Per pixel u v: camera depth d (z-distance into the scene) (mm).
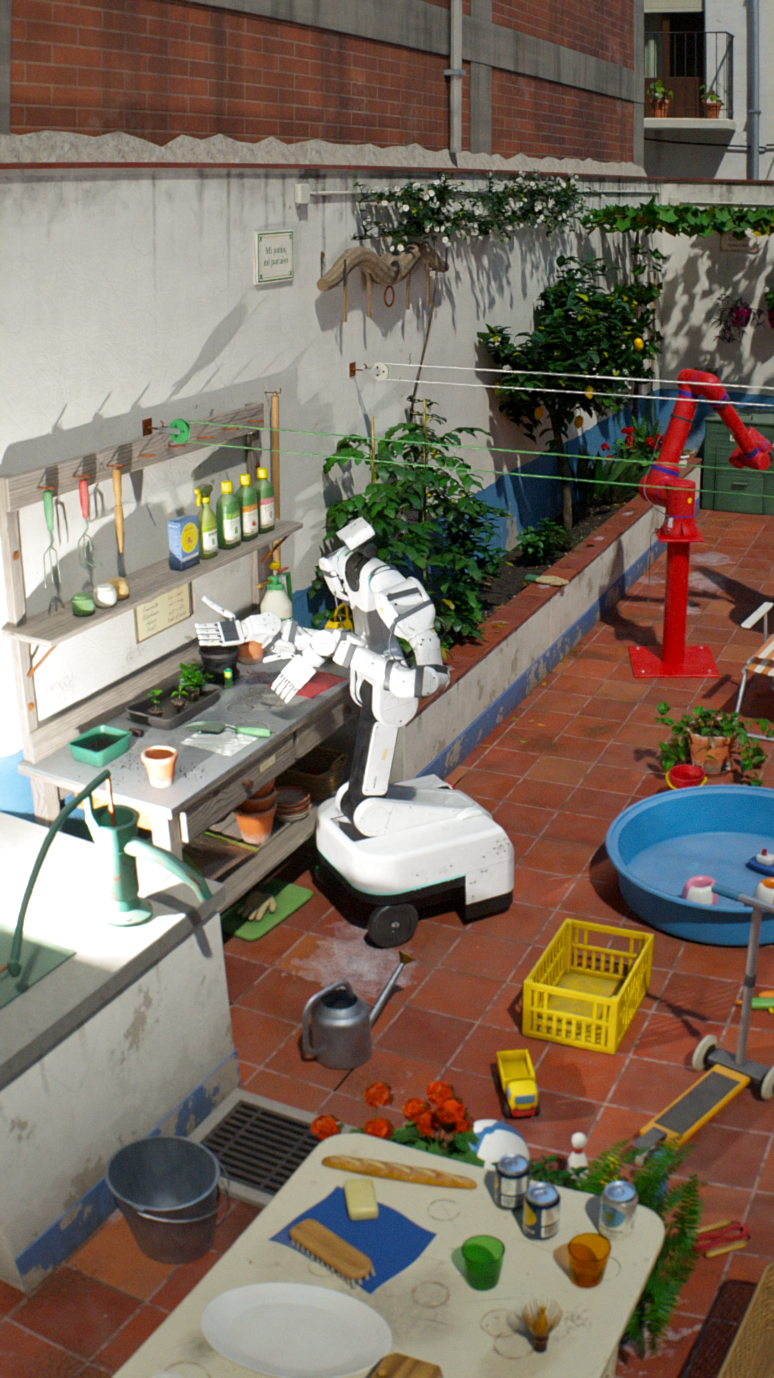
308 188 5076
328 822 4270
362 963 4005
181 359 4401
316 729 4263
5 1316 2272
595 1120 3188
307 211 5148
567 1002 3772
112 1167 2616
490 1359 1651
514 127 7392
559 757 5666
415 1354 1660
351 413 5627
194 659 4474
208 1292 1778
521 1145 2875
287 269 5010
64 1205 2538
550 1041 3576
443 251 6440
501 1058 3386
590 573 7298
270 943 4104
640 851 4735
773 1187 2851
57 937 2883
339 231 5413
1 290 3519
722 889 3281
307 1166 2148
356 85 5558
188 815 3544
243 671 4504
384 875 4038
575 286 7778
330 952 4066
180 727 3993
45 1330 2250
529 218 7442
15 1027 2490
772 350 10393
